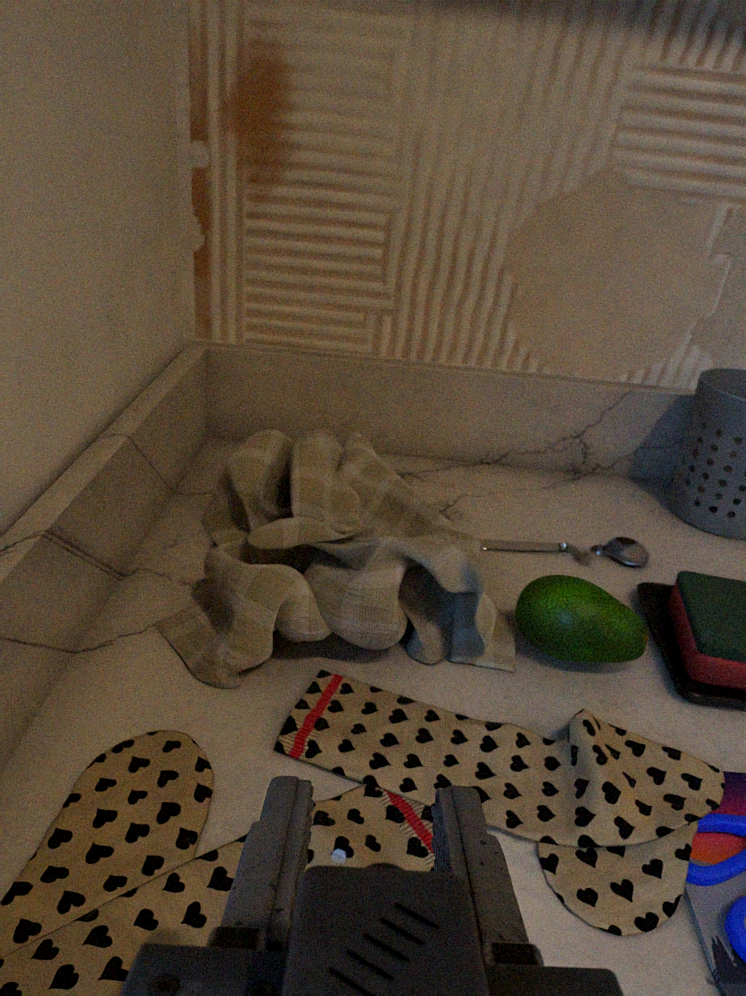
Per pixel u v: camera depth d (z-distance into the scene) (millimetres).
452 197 651
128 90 513
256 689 431
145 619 480
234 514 592
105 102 475
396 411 735
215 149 639
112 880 312
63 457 468
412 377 717
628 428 733
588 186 643
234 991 102
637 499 715
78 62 429
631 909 323
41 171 399
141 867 319
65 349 455
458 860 148
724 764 410
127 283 552
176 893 310
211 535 579
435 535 512
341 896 98
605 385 716
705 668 458
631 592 563
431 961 87
